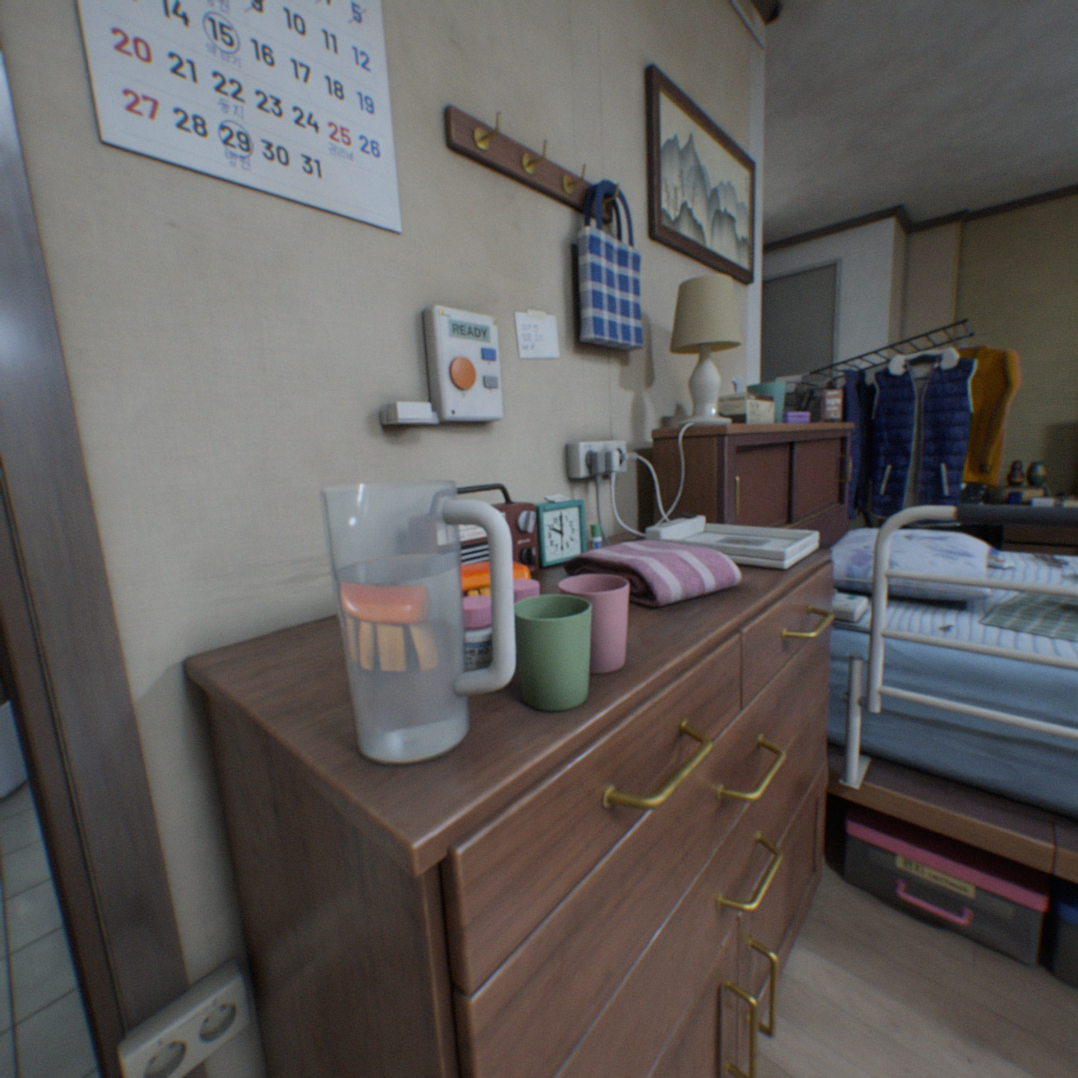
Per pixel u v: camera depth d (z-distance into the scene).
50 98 0.479
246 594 0.635
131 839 0.560
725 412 1.261
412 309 0.778
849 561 1.269
